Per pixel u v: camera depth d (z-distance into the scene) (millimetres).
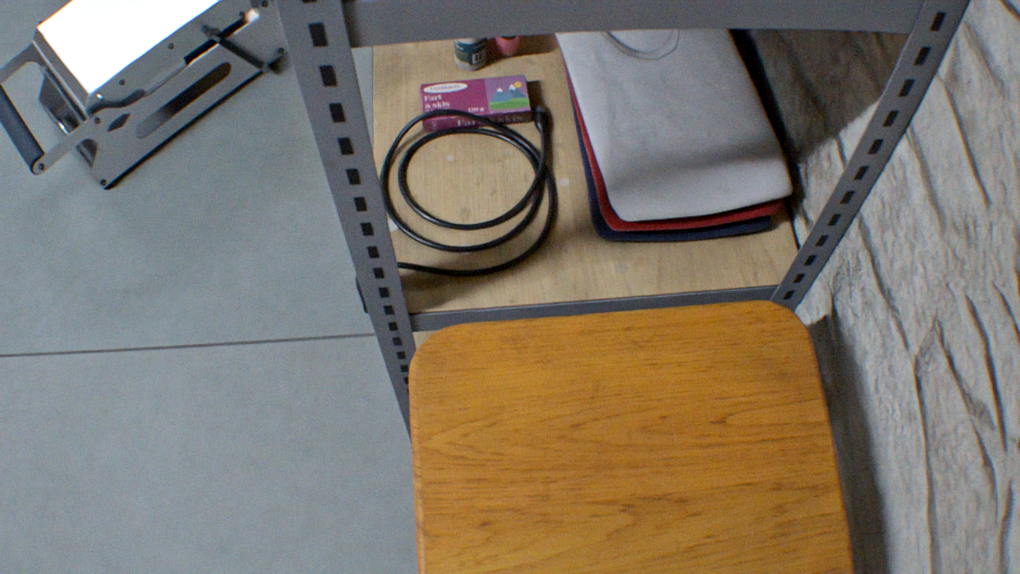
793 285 856
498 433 670
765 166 846
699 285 864
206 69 1559
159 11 1463
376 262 755
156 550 1256
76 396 1379
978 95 500
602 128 873
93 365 1406
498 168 935
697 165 859
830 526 622
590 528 632
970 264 539
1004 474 483
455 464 659
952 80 535
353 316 1438
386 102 982
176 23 1445
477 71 1000
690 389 681
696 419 669
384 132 962
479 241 894
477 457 661
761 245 883
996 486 494
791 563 611
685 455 656
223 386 1385
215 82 1687
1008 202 478
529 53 1011
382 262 755
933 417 603
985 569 491
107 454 1331
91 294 1471
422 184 929
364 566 1246
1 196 1582
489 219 906
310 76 536
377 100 984
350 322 1433
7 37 1804
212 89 1608
